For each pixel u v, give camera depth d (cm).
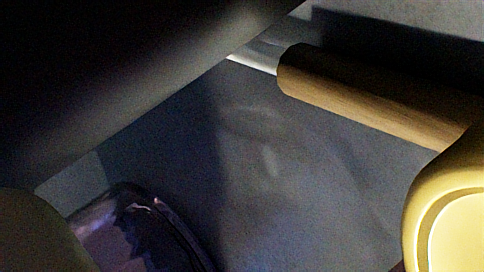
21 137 28.3
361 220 43.8
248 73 44.0
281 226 48.9
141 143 54.6
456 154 18.2
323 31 38.9
